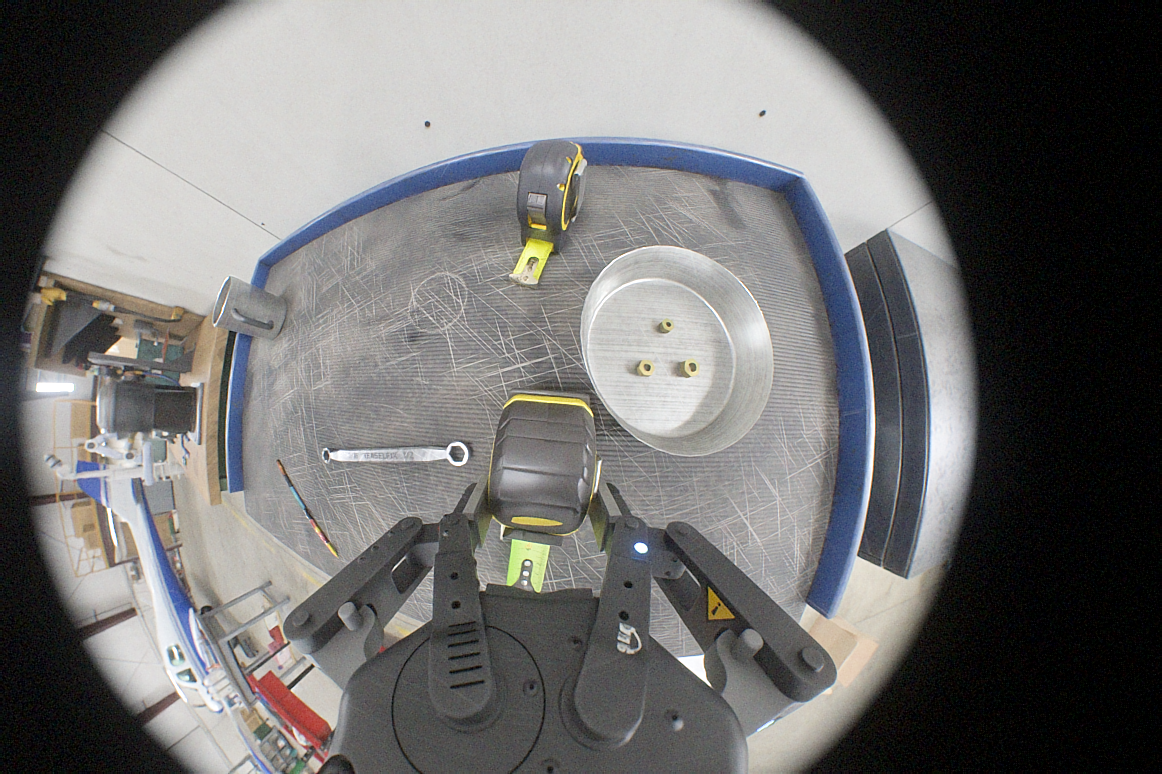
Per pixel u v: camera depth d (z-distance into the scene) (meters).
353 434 0.213
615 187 0.163
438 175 0.195
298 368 0.248
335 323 0.233
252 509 0.278
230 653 0.801
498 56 0.093
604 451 0.156
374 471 0.203
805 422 0.109
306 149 0.157
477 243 0.193
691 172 0.141
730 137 0.109
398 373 0.202
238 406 0.288
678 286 0.134
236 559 2.013
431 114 0.150
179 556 4.297
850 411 0.084
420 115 0.150
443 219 0.206
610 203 0.164
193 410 0.431
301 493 0.234
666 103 0.106
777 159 0.101
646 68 0.081
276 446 0.255
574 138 0.146
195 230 0.199
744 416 0.101
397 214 0.226
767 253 0.122
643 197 0.156
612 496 0.087
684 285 0.132
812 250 0.101
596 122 0.149
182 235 0.192
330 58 0.070
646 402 0.138
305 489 0.232
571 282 0.169
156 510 3.235
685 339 0.133
